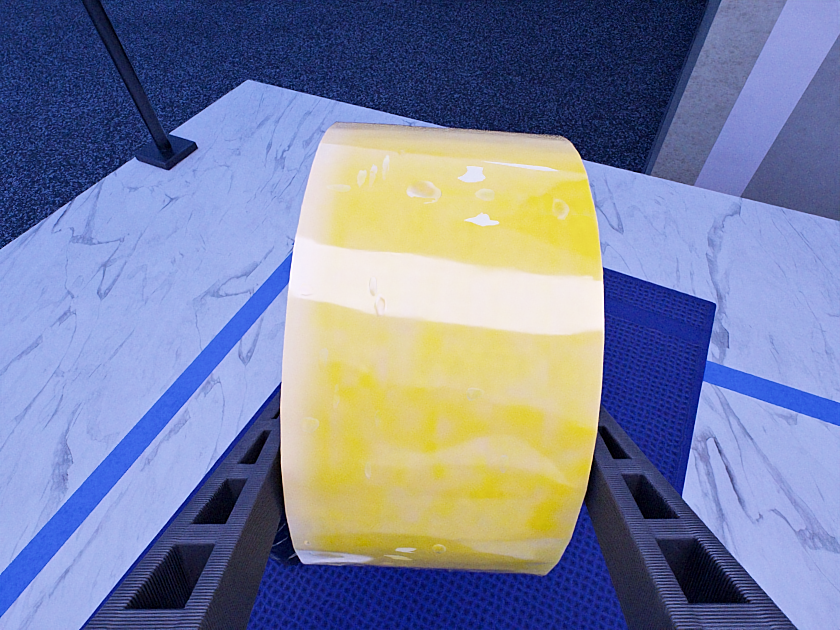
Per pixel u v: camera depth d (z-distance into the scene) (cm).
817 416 41.2
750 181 79.2
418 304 7.2
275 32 267.7
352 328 7.1
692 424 40.7
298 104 76.1
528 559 8.6
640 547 5.9
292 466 7.4
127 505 37.5
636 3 285.0
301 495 7.6
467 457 7.3
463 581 33.6
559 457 7.3
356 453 7.3
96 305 50.5
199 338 47.6
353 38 260.9
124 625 5.1
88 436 41.2
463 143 9.0
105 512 37.2
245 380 44.5
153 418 42.2
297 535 8.2
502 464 7.4
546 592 33.1
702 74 71.6
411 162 8.3
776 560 34.3
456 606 32.7
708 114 75.0
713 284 50.9
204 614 5.2
